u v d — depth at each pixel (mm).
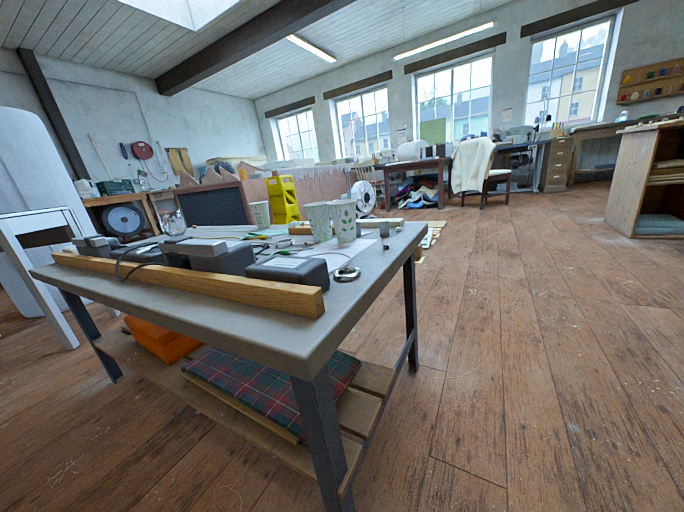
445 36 3739
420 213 3718
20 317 1961
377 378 663
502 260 1777
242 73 5383
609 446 636
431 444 696
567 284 1371
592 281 1367
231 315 386
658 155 1976
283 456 508
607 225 2171
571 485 574
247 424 586
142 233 4989
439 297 1420
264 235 909
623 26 3675
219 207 3579
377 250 590
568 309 1169
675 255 1517
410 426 751
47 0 2832
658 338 940
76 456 802
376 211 4387
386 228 690
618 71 3846
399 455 680
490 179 3294
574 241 1931
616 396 754
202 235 1107
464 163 3464
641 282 1299
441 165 3571
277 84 6283
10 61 3574
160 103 5199
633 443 635
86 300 2034
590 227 2179
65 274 769
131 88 4773
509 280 1496
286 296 357
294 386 377
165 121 5297
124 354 920
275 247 742
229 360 734
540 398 779
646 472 578
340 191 5215
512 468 619
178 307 439
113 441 835
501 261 1764
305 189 4227
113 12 3149
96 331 1058
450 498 581
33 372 1257
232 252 481
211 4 3462
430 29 4651
